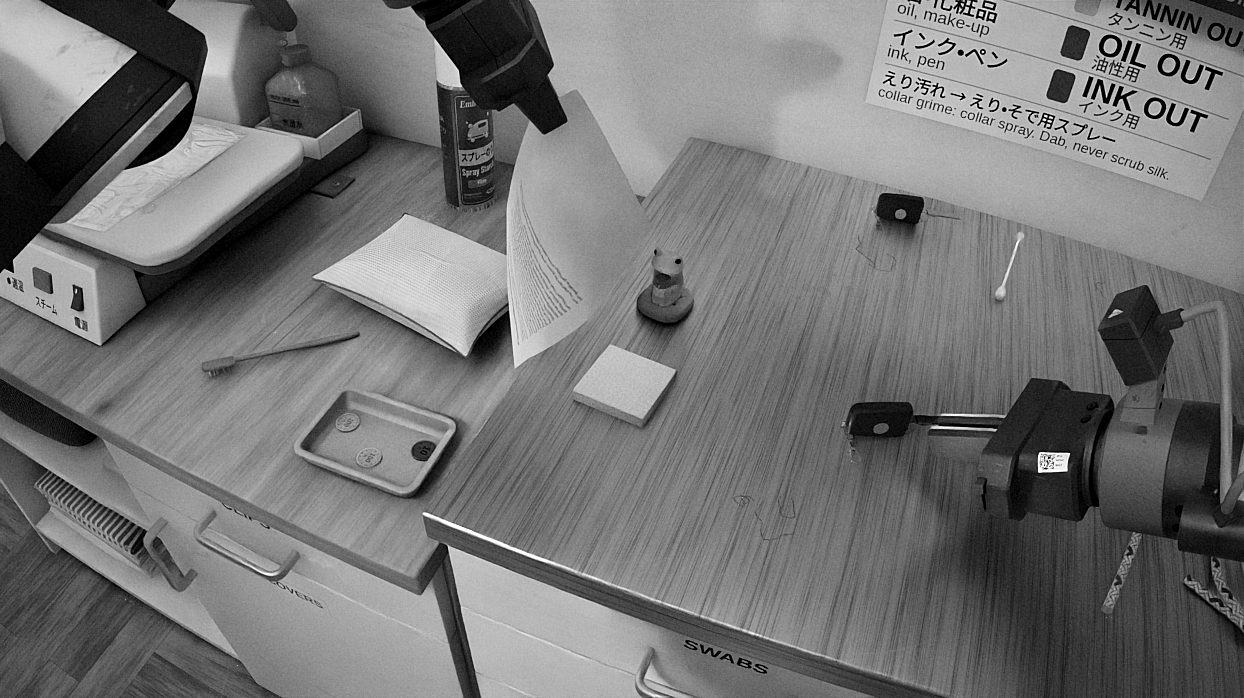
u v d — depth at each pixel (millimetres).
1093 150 800
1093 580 523
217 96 970
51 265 764
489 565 595
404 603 705
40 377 737
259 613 914
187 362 772
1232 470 397
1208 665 467
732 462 594
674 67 932
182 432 703
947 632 493
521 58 467
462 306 776
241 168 821
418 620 718
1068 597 513
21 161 202
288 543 726
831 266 786
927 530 555
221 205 767
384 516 655
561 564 521
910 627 496
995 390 667
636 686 565
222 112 984
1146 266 833
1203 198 779
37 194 204
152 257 704
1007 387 671
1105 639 487
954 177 887
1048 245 846
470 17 456
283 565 715
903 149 891
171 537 877
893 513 565
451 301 776
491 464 579
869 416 605
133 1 219
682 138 988
